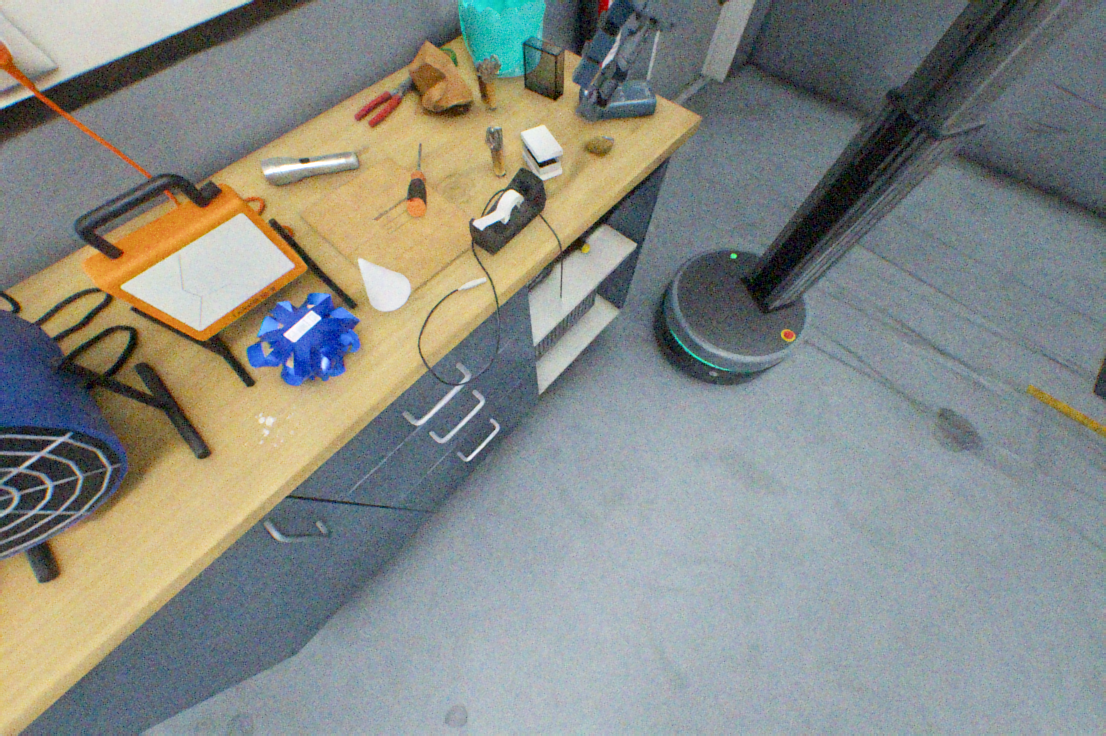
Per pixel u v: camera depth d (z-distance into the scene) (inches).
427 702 43.24
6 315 15.96
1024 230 71.11
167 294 16.68
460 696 43.43
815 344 61.64
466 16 30.07
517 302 28.25
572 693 43.45
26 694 15.74
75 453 14.66
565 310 42.02
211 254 17.00
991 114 72.99
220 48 24.72
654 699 43.16
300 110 30.16
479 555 49.40
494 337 29.05
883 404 57.34
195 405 20.91
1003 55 24.60
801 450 54.61
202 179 28.24
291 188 27.80
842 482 52.73
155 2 20.76
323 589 35.36
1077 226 71.39
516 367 37.16
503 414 43.98
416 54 34.13
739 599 47.10
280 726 42.49
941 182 76.48
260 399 21.02
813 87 88.53
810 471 53.38
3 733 15.46
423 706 43.09
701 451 54.68
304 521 24.77
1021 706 42.60
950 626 45.74
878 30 75.38
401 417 25.86
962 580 47.72
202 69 24.70
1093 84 63.21
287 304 20.88
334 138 30.06
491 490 52.73
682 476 53.27
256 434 20.21
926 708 42.60
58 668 16.09
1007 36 24.16
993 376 59.05
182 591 19.77
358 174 28.34
